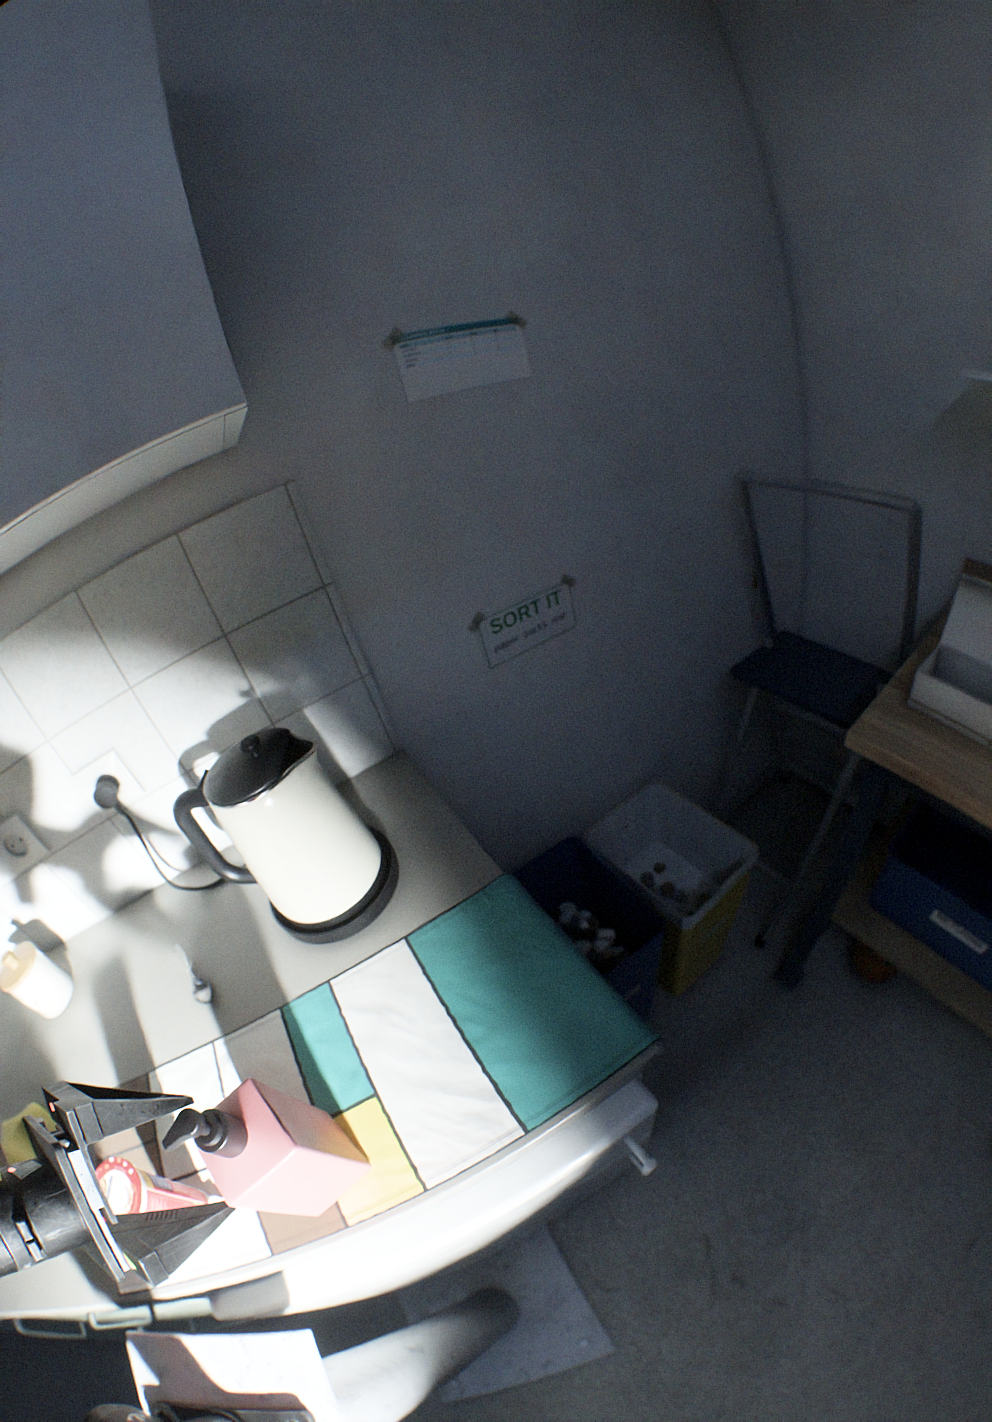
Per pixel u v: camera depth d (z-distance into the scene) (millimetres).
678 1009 1135
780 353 877
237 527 532
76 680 485
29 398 173
